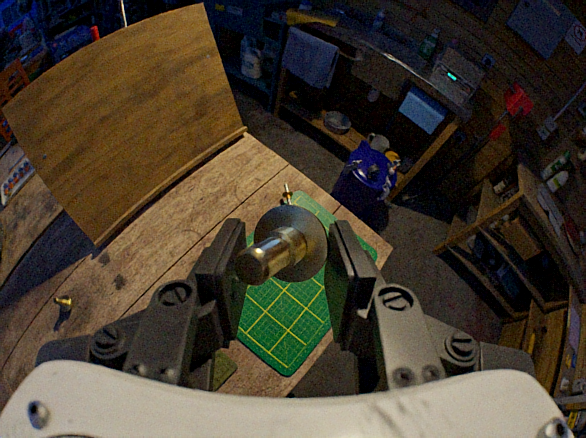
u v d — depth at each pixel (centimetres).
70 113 24.6
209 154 48.8
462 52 90.6
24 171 38.2
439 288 144.6
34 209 35.7
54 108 21.8
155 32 29.2
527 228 90.6
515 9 48.0
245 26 133.0
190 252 40.7
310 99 160.4
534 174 96.1
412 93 103.6
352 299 6.4
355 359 6.4
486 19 70.5
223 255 6.9
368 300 6.2
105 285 34.4
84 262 34.9
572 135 70.4
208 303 5.9
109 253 37.1
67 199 29.2
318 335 38.1
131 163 37.3
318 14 113.0
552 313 93.2
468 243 144.7
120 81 29.2
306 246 9.7
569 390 41.2
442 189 182.4
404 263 148.2
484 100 110.7
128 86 30.8
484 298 147.6
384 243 48.8
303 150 174.9
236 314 7.7
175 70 36.1
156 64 32.7
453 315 137.1
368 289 6.1
